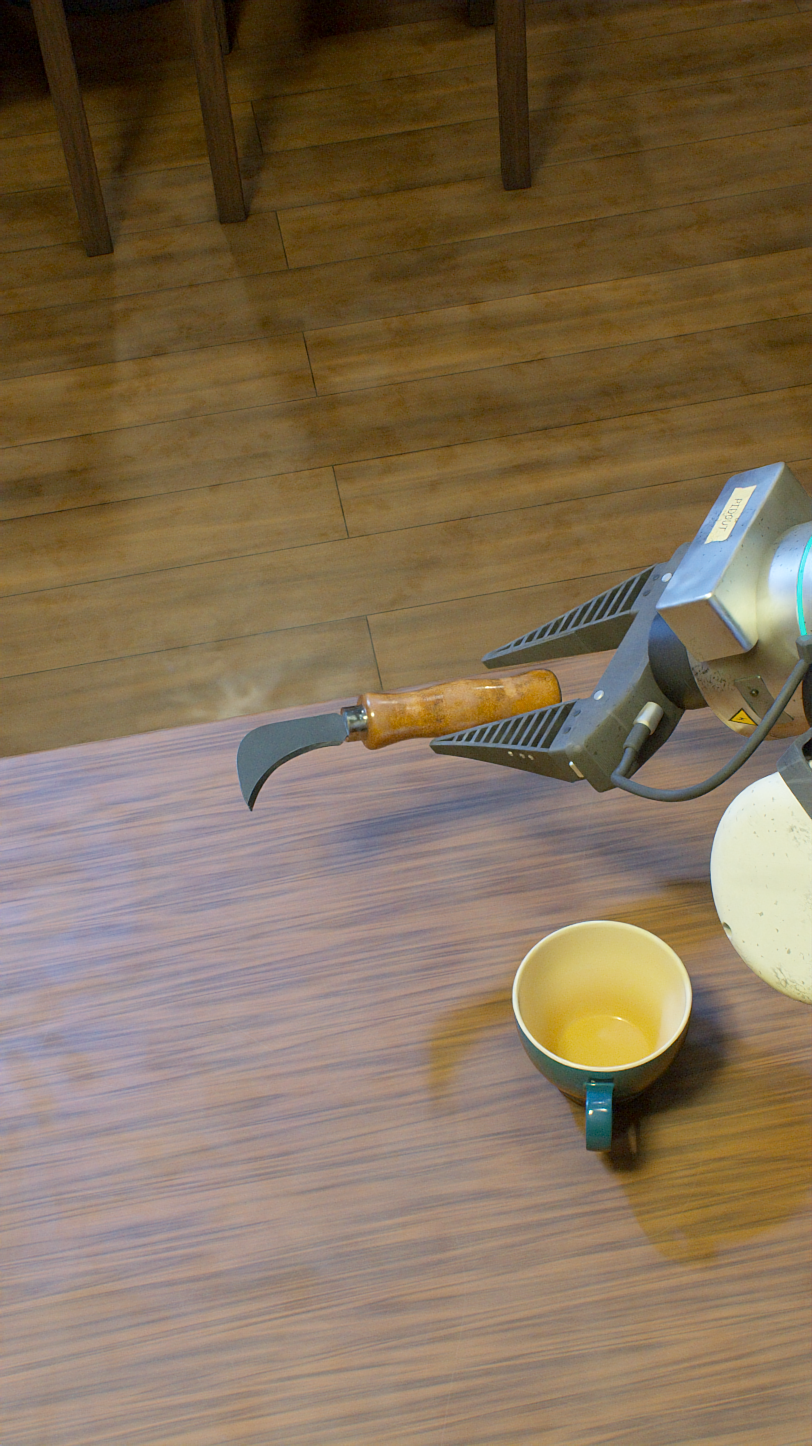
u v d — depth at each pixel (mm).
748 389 2732
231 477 2686
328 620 2533
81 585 2588
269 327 2852
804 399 2716
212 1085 1277
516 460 2678
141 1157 1251
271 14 3281
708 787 1065
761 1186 1219
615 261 2896
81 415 2768
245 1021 1303
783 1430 1135
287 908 1351
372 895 1354
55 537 2639
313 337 2836
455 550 2590
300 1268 1204
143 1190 1238
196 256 2948
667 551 2571
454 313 2850
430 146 3067
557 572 2560
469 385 2764
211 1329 1185
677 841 1367
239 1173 1241
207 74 2821
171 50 3238
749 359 2765
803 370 2748
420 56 3197
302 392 2773
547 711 1203
